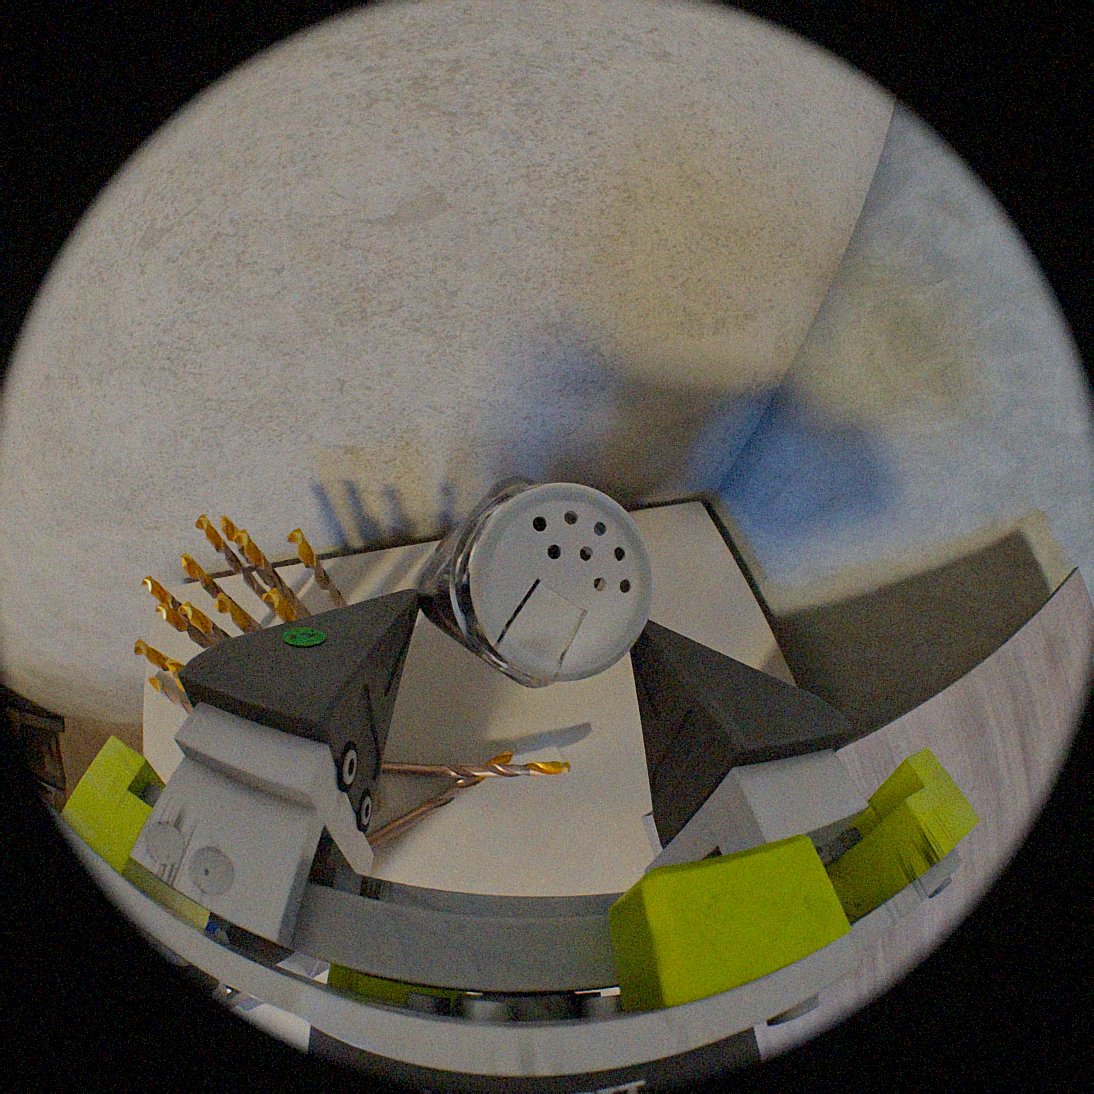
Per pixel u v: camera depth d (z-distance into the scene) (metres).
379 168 0.118
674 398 0.313
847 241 0.189
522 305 0.213
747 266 0.212
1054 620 0.064
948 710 0.109
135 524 0.220
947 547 0.182
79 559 0.204
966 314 0.119
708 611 0.342
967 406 0.145
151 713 0.199
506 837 0.217
